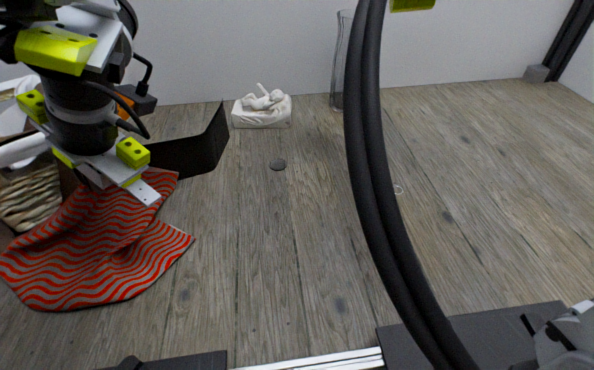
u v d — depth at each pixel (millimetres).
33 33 224
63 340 365
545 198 519
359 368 321
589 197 519
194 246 458
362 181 86
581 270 421
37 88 529
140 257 443
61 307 383
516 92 785
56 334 370
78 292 388
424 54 763
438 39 742
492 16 722
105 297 385
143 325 376
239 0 630
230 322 377
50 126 341
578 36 744
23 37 219
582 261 431
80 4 286
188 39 667
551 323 197
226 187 549
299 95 790
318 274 422
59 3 223
